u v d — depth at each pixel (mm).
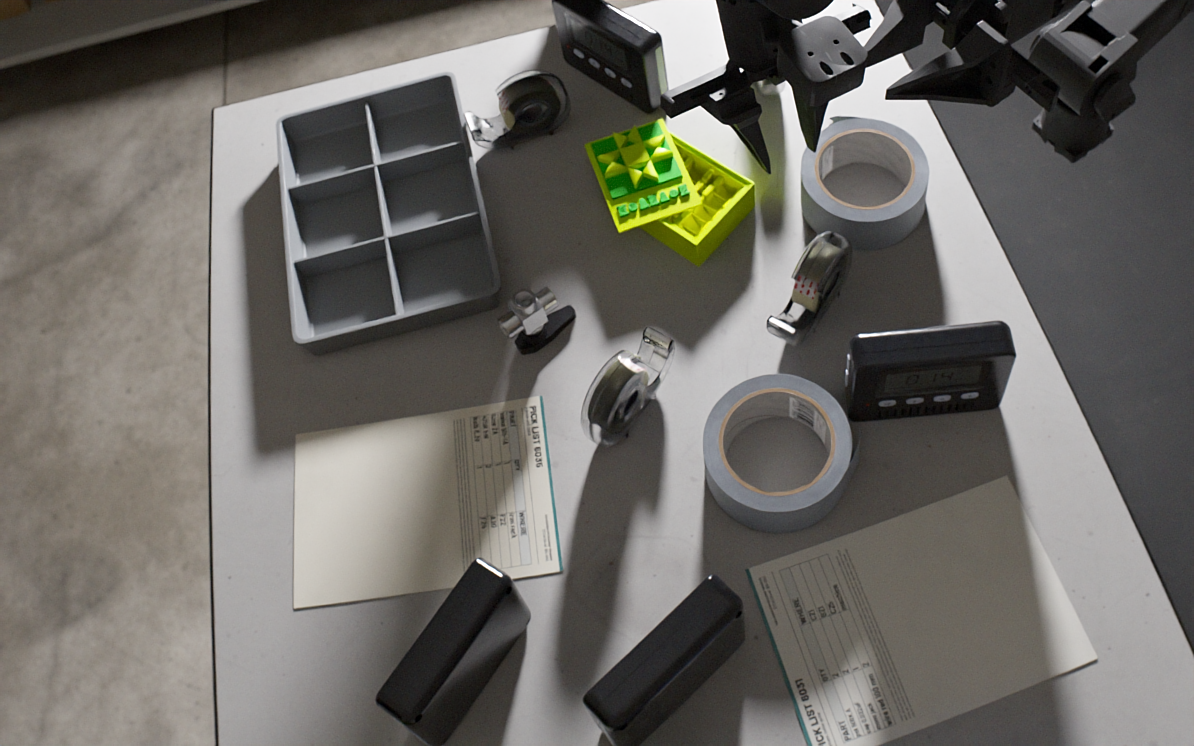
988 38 752
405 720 700
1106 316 1797
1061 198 1960
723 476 827
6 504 1868
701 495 864
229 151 1175
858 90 1104
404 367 979
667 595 816
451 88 1161
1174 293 1800
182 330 2064
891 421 879
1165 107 2048
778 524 820
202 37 2584
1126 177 1964
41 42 2387
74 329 2098
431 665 719
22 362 2063
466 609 742
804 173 995
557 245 1039
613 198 1016
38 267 2210
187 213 2247
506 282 1021
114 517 1829
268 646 830
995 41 748
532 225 1058
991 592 776
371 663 812
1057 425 851
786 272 984
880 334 831
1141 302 1801
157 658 1658
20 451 1935
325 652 822
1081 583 768
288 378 987
